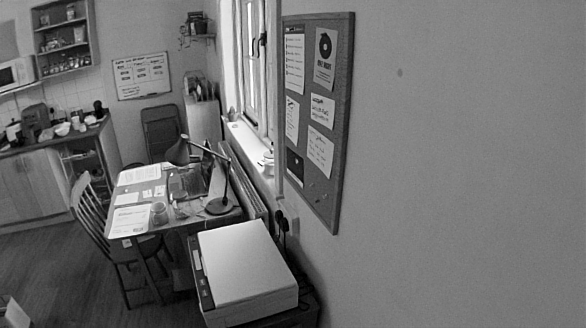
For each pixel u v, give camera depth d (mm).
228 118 2167
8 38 1834
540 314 267
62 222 2425
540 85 245
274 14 899
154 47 2592
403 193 532
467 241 396
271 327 966
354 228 731
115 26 2327
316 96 764
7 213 2056
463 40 334
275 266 994
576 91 203
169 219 1400
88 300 1664
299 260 1200
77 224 2425
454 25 340
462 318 411
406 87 468
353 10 548
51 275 1804
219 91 2353
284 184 1196
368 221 664
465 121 368
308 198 954
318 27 675
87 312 1572
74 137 2109
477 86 334
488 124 331
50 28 1901
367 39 533
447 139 408
